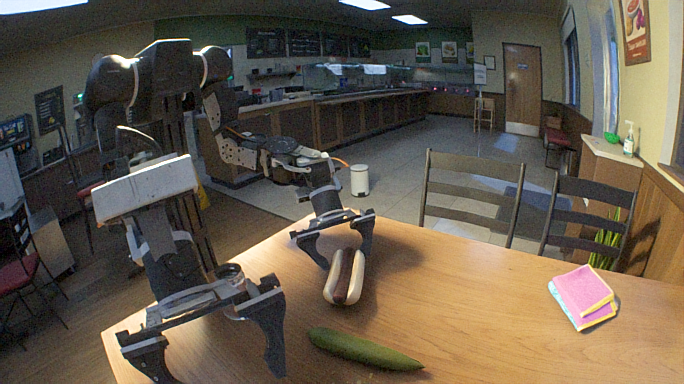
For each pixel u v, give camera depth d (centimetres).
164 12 317.7
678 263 36.1
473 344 35.5
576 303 33.8
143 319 39.1
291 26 590.1
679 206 40.4
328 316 44.6
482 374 29.8
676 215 42.3
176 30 373.9
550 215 77.1
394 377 32.2
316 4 499.3
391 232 69.3
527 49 455.4
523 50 462.3
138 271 158.1
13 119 135.6
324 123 402.8
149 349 14.9
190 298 19.0
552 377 24.7
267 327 21.3
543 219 204.1
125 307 124.9
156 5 273.0
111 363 26.5
